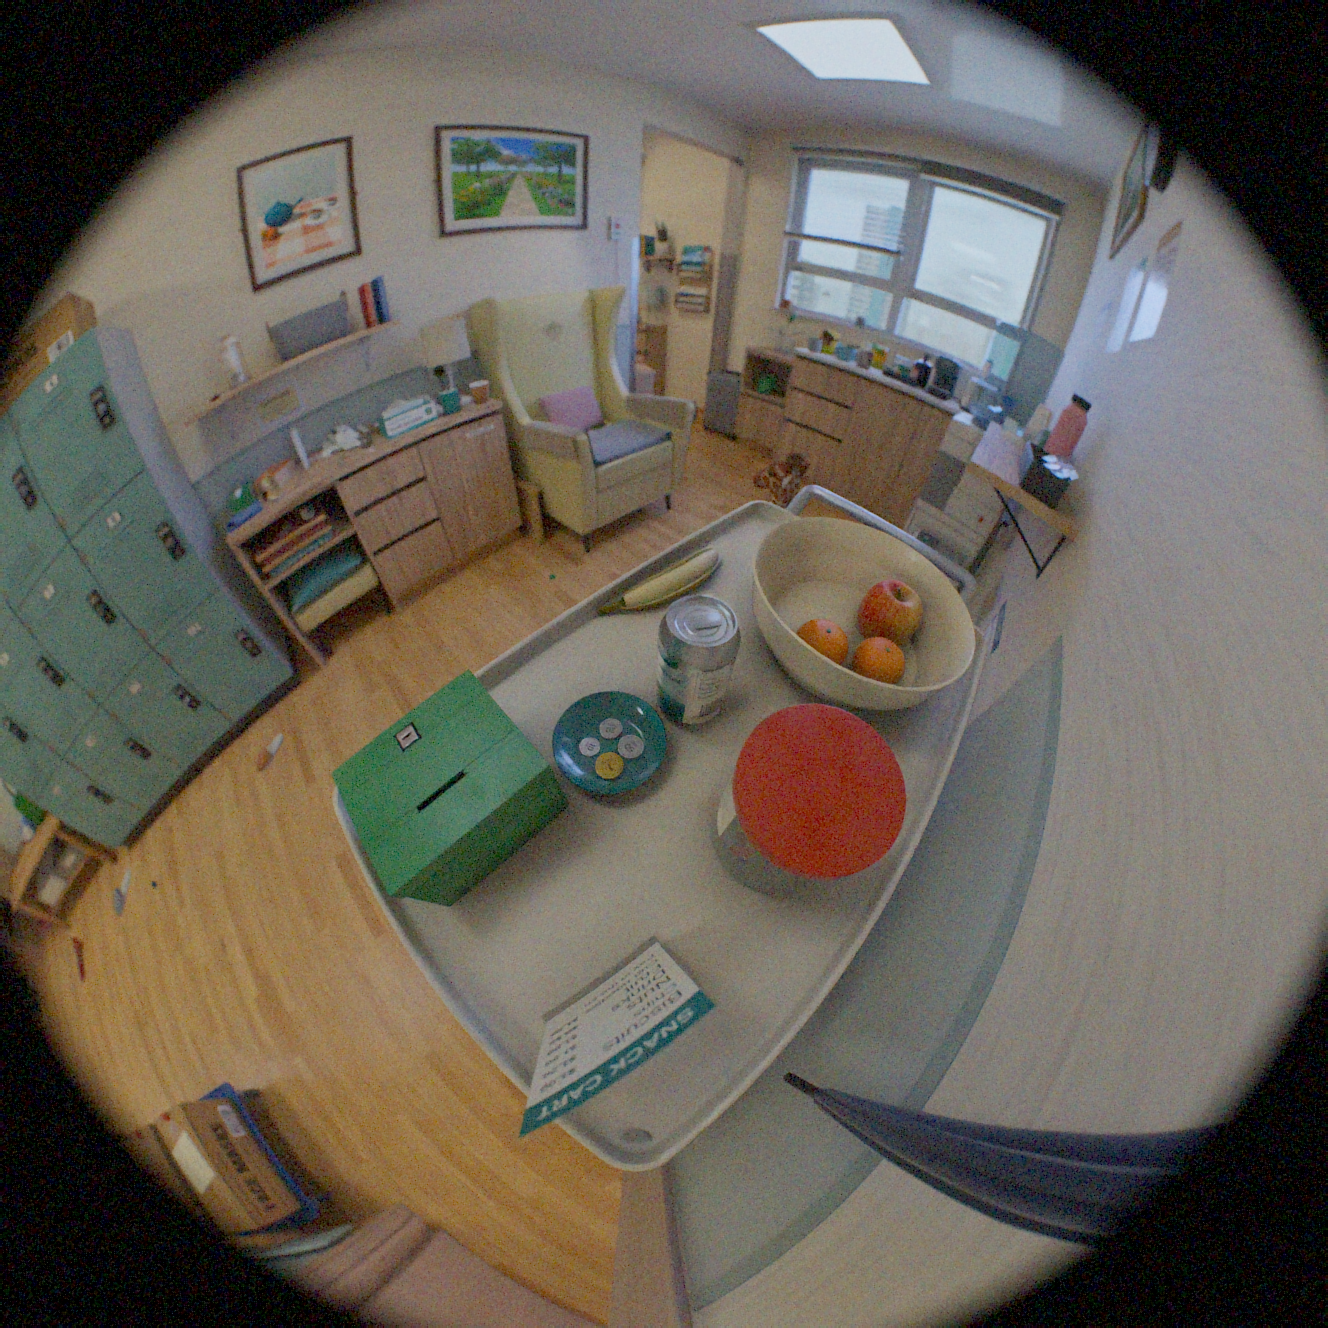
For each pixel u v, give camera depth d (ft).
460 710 0.883
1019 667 1.586
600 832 1.010
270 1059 1.429
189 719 2.826
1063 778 0.784
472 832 0.726
